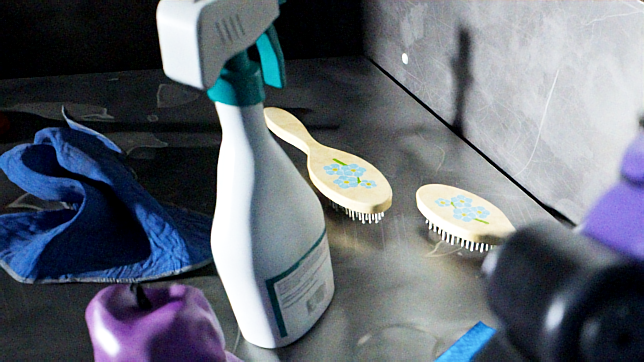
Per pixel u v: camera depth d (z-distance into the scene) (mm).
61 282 438
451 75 738
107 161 463
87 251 460
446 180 683
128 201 458
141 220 462
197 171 577
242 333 451
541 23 580
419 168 686
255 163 345
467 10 658
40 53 1260
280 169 362
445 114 788
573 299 109
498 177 718
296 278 414
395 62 829
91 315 305
